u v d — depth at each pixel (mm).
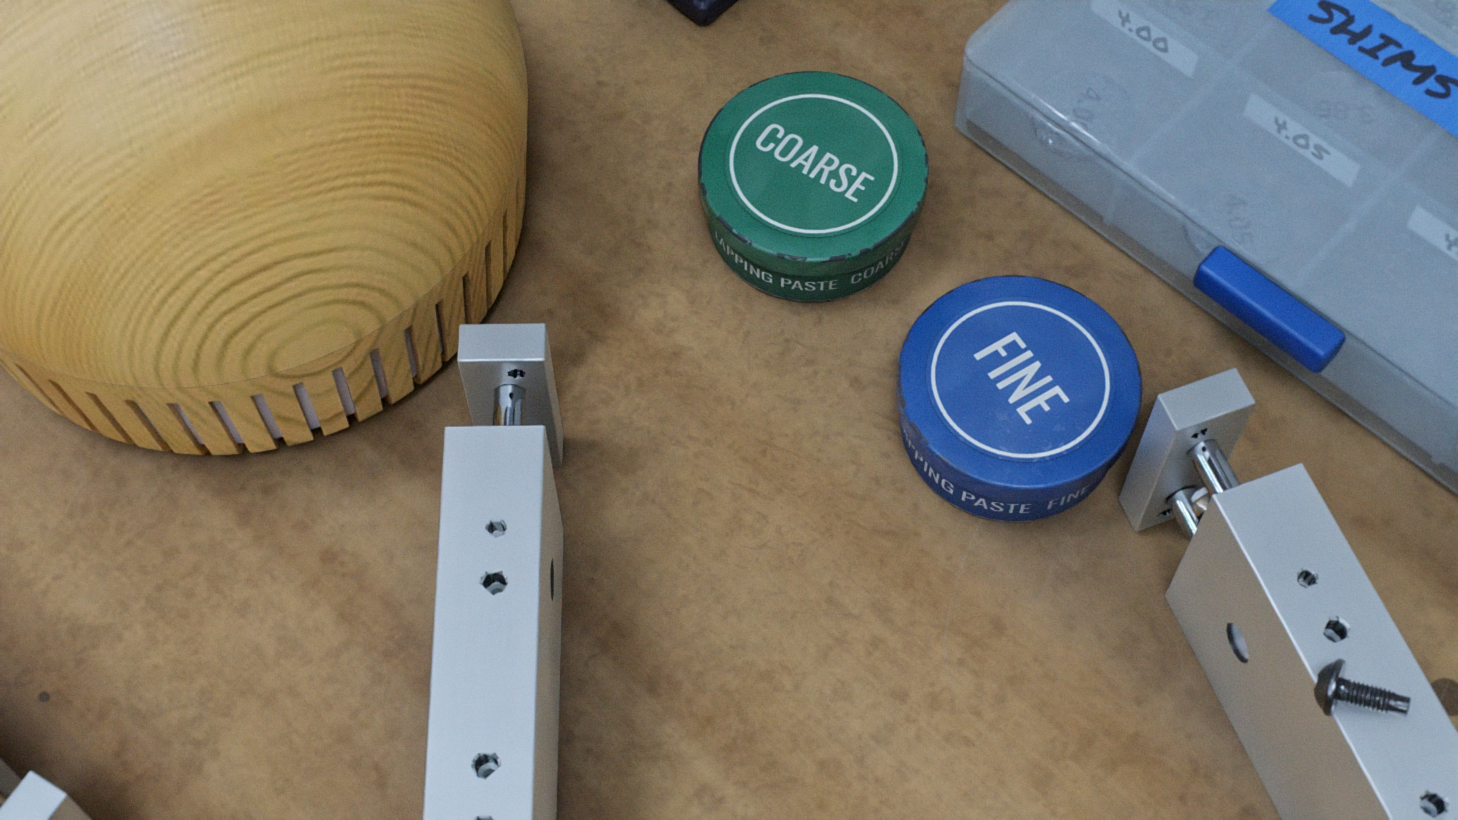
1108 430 560
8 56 483
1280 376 601
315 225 504
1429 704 485
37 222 494
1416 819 472
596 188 632
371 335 540
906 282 616
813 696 555
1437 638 563
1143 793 542
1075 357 570
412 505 581
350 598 568
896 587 570
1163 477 546
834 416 595
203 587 570
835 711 553
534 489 512
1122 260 620
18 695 555
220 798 541
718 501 582
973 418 561
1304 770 512
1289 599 498
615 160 637
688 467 587
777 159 602
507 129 551
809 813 539
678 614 566
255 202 495
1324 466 587
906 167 601
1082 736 549
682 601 568
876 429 593
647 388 599
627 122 644
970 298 580
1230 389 527
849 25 662
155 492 583
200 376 527
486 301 590
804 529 578
